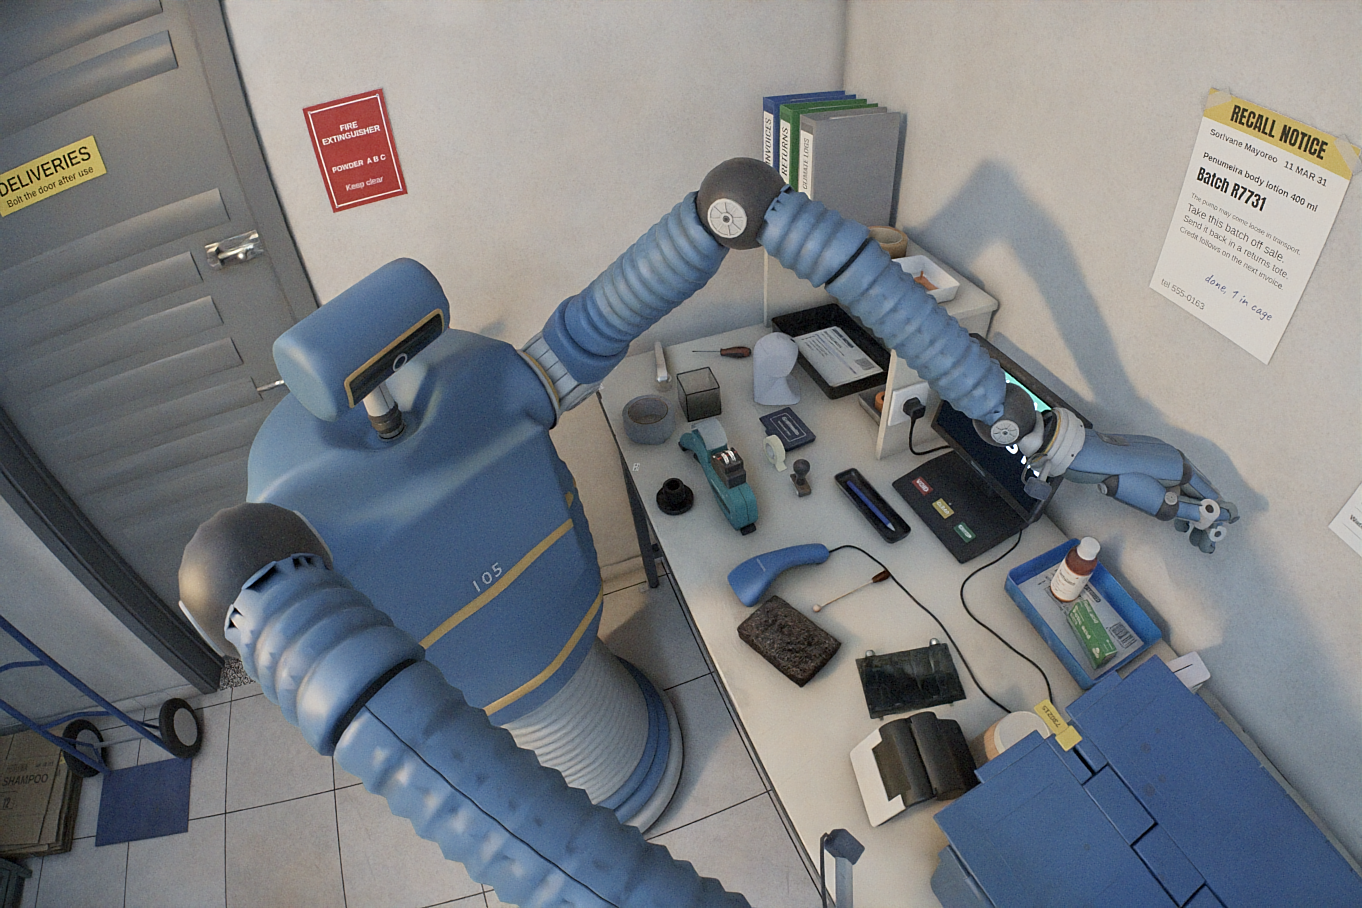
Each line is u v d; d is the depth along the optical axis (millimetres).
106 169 856
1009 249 1068
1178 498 673
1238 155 623
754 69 1284
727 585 1032
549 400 908
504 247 1285
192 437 1252
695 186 1398
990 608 984
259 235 1017
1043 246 990
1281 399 656
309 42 874
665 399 1345
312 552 349
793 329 1634
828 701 867
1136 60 712
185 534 1375
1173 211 741
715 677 1796
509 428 856
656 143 1297
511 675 946
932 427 1203
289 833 1282
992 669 896
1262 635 731
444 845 262
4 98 660
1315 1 465
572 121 1191
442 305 707
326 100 948
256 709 1563
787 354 1331
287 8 821
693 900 279
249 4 783
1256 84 571
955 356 702
